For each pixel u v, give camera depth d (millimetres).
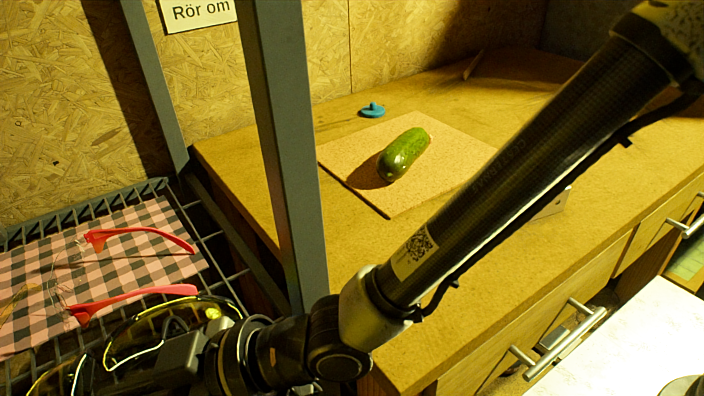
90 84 637
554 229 538
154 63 645
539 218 557
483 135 750
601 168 649
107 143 692
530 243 519
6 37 553
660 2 160
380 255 513
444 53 1046
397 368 391
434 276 234
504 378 984
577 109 179
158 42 664
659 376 526
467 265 240
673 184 607
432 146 716
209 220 882
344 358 267
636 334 577
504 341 499
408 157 627
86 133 666
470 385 505
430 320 433
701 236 1368
